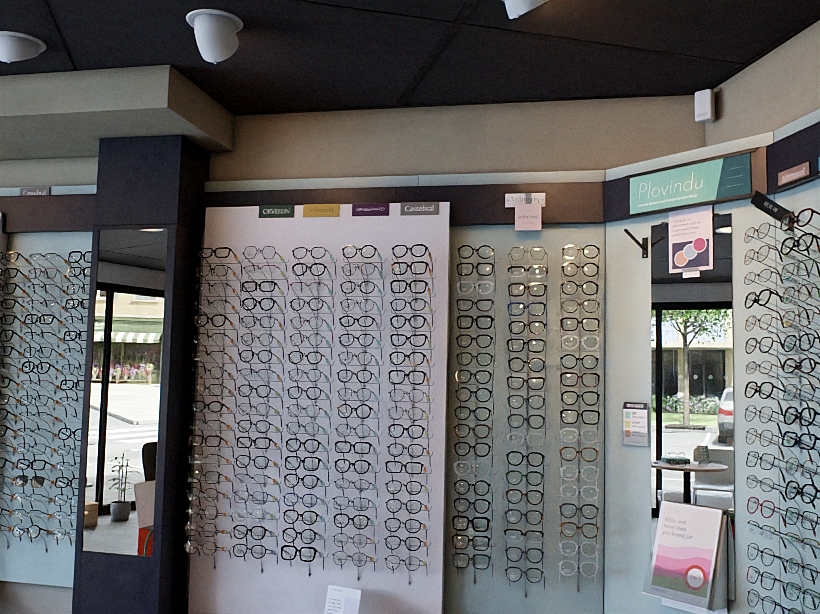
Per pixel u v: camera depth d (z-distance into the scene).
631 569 2.695
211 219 3.143
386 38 2.495
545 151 3.001
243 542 2.999
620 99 2.962
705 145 2.885
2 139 3.152
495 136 3.045
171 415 2.971
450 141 3.079
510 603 2.837
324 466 2.872
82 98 2.798
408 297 2.955
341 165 3.159
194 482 2.911
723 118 2.771
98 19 2.400
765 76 2.533
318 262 3.037
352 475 2.938
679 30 2.385
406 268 2.824
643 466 2.688
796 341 2.266
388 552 2.886
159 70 2.746
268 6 2.293
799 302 2.259
